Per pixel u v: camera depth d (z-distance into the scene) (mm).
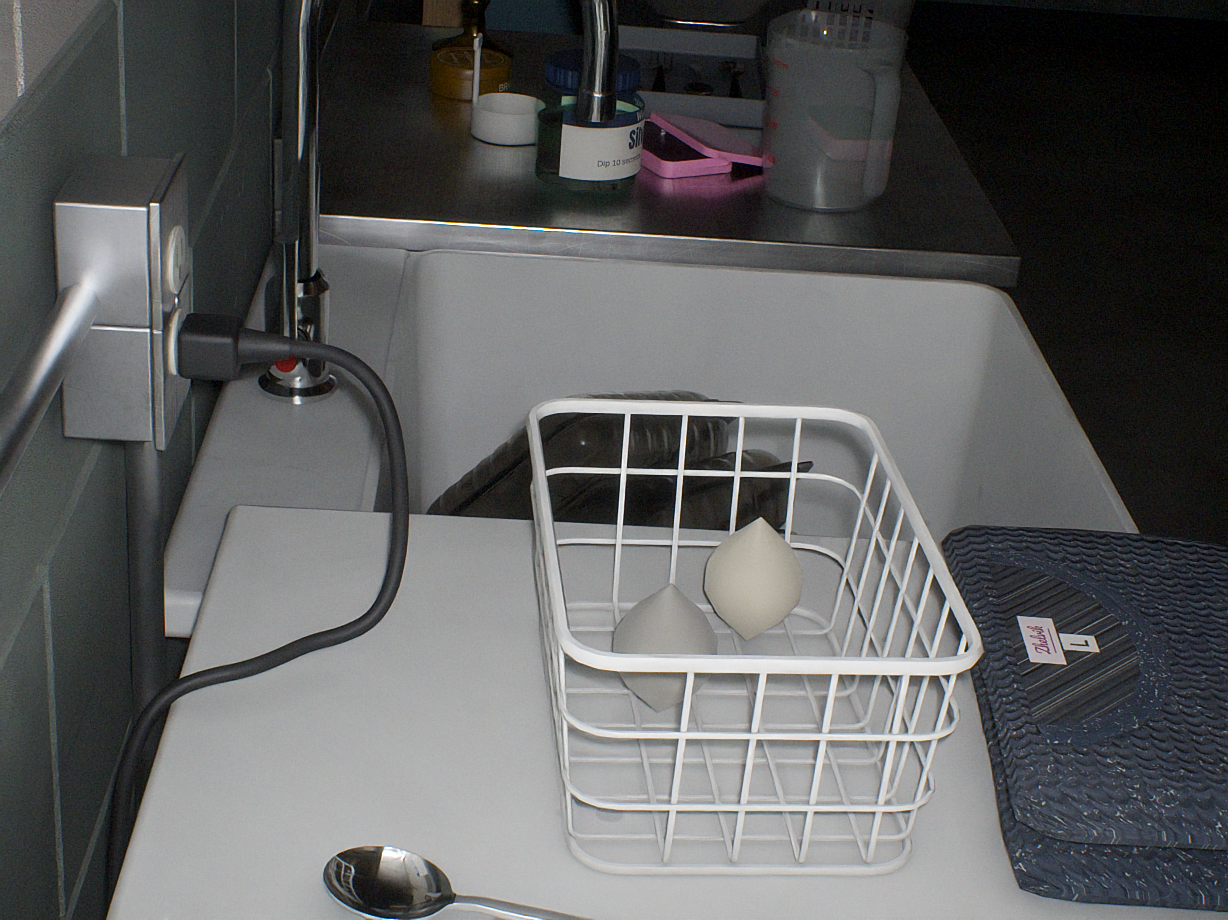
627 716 943
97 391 889
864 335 1706
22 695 873
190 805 859
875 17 5613
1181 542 1031
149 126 1100
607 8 1292
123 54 1017
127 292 869
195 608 1152
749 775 815
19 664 864
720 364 1712
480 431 1730
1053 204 4743
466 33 2143
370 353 1473
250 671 923
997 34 6122
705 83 2097
